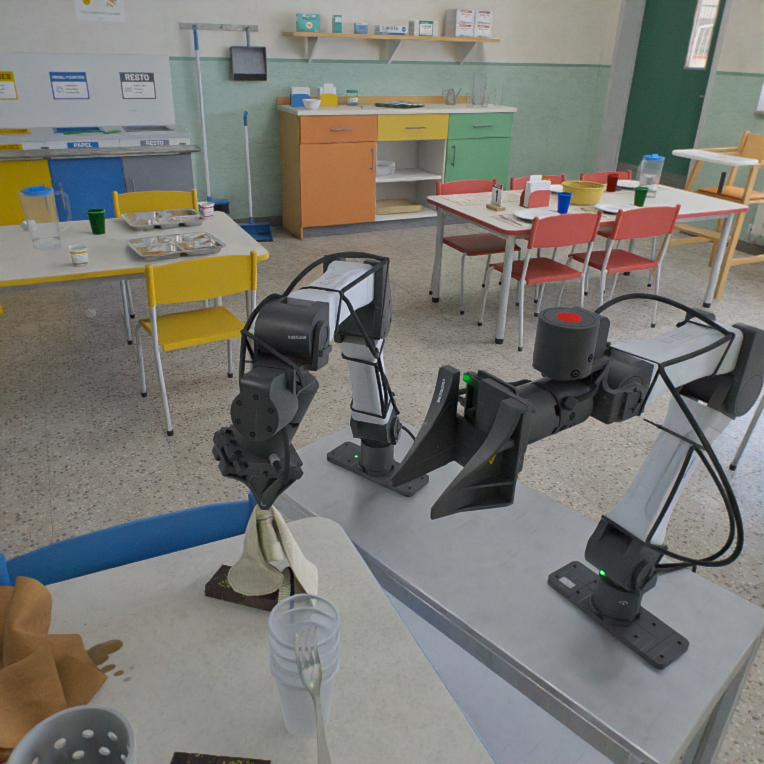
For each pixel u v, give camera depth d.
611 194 3.900
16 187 4.113
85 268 2.409
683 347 0.762
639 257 3.616
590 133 6.327
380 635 0.889
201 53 4.706
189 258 2.552
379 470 1.253
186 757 0.709
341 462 1.291
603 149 6.242
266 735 0.757
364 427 1.195
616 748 0.818
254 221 5.342
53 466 2.338
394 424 1.195
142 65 4.547
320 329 0.761
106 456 2.402
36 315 3.582
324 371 3.068
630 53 5.936
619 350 0.739
